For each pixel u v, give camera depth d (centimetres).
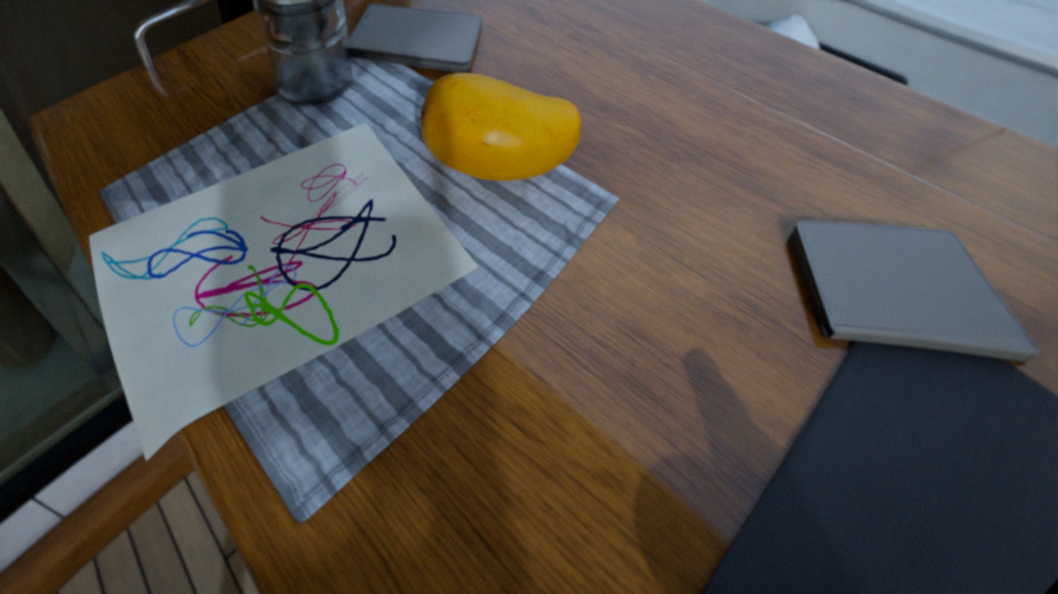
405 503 22.0
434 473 23.0
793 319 28.1
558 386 26.3
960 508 20.6
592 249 33.2
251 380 26.5
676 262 32.0
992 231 31.6
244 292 30.9
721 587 19.0
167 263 32.4
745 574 19.2
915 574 19.0
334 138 41.7
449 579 19.6
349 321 29.5
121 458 85.4
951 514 20.4
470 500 22.0
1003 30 173.2
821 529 20.2
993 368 24.9
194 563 76.1
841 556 19.5
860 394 24.3
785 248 32.0
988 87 171.9
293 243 33.9
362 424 24.8
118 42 82.9
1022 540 19.7
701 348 27.3
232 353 27.7
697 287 30.4
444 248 33.6
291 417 25.1
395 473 23.0
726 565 19.5
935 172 43.0
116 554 76.9
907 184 35.3
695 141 40.4
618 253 32.9
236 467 23.1
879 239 30.7
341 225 35.1
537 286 31.2
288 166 39.4
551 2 68.3
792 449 22.6
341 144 41.2
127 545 77.8
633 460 23.0
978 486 21.1
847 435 22.9
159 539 78.5
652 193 36.6
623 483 22.2
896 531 20.1
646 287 30.8
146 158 40.0
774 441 23.1
